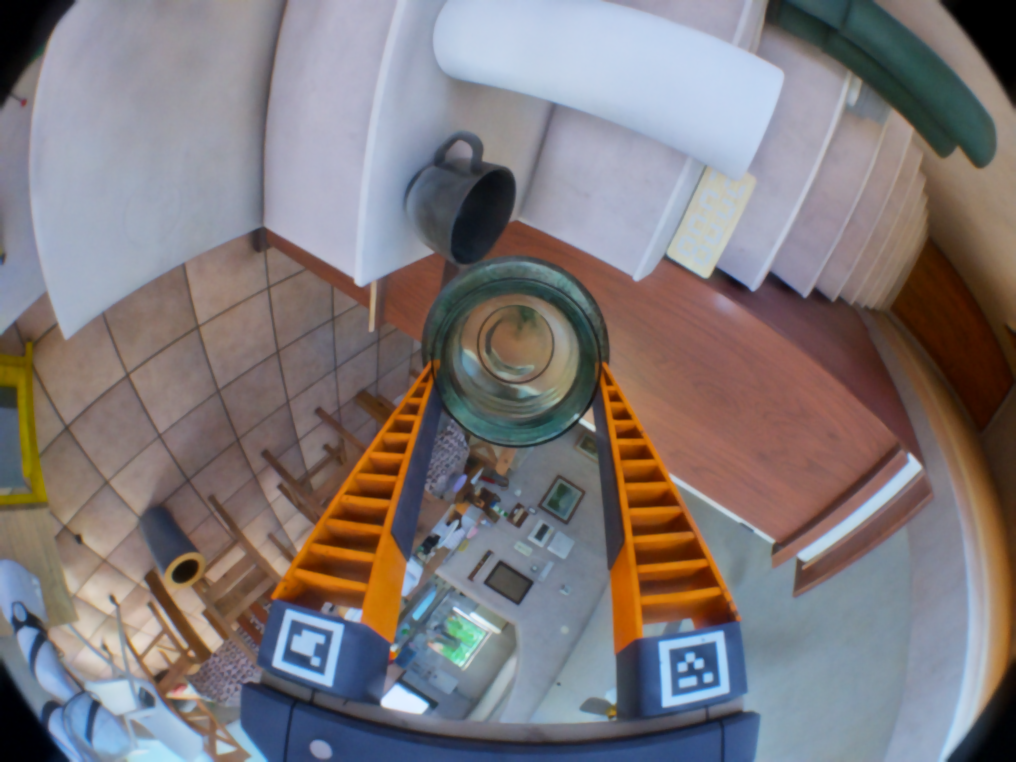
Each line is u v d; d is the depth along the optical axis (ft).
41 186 0.231
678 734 0.180
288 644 0.240
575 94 0.603
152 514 3.559
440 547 9.234
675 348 2.184
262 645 0.235
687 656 0.234
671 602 0.281
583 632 12.473
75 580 2.036
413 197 0.859
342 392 7.135
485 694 17.690
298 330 5.221
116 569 2.975
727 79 0.414
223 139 0.766
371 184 0.816
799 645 3.218
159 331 2.992
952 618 0.718
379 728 0.194
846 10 0.362
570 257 2.240
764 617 4.457
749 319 1.843
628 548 0.323
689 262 1.632
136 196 0.599
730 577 6.382
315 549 0.322
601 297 2.275
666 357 2.246
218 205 0.904
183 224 0.818
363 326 6.654
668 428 2.490
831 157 1.723
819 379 1.737
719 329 1.973
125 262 0.673
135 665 3.218
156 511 3.648
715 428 2.292
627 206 1.346
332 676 0.225
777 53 1.081
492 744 0.195
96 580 2.506
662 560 0.357
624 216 1.374
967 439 3.121
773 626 4.076
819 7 0.457
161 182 0.657
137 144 0.498
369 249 0.946
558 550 14.618
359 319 6.440
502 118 1.034
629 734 0.205
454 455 7.006
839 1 0.349
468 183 0.788
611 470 0.403
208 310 3.556
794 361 1.790
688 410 2.340
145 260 0.745
